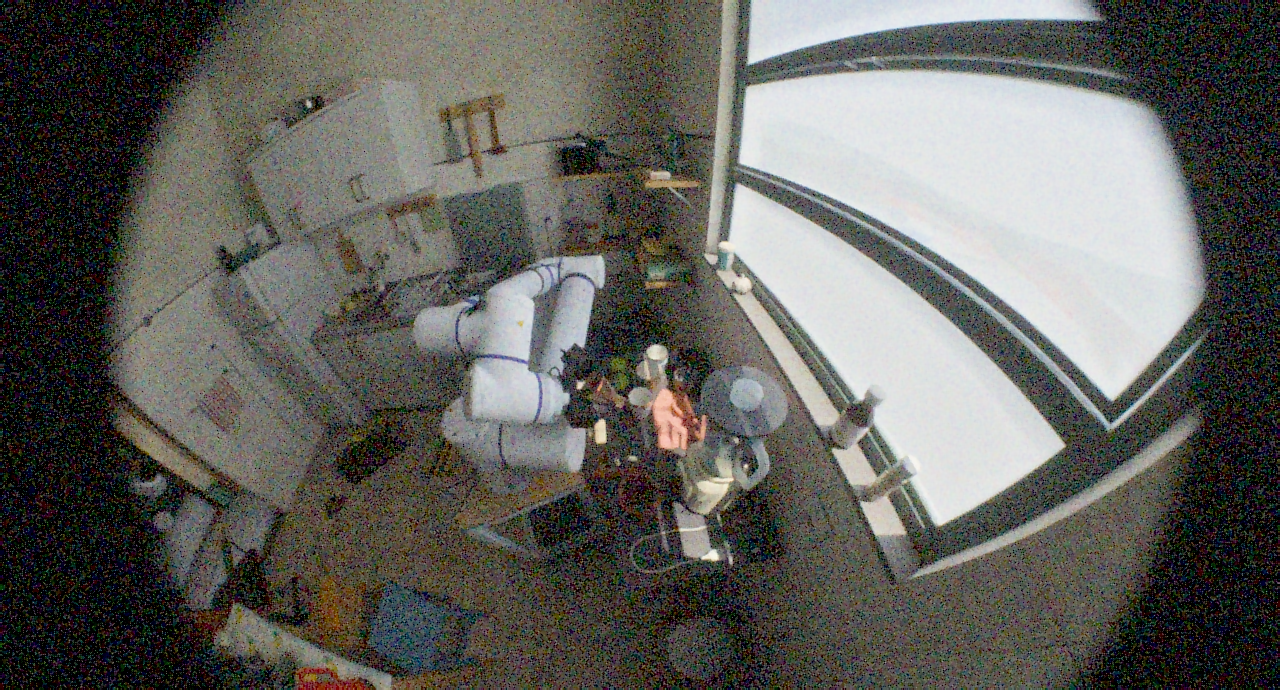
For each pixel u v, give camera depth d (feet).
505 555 3.810
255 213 2.657
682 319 4.758
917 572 0.746
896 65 0.669
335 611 1.503
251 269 2.243
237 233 2.318
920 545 0.843
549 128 4.035
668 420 2.711
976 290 0.670
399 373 4.901
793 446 1.787
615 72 3.583
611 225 5.220
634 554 1.880
